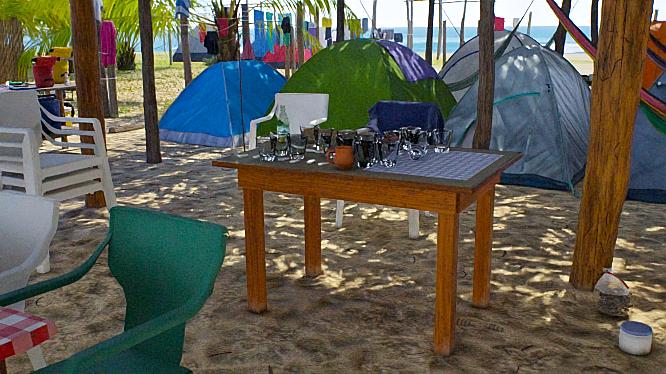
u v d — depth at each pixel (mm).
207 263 1819
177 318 1644
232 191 5561
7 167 3851
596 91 3142
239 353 2790
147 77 6399
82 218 4800
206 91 8030
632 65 3036
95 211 4925
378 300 3319
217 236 1798
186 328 3032
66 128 7304
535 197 5287
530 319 3088
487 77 5130
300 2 12329
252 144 5044
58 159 3948
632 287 3416
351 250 4068
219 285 3533
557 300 3286
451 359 2725
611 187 3191
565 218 4699
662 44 11135
